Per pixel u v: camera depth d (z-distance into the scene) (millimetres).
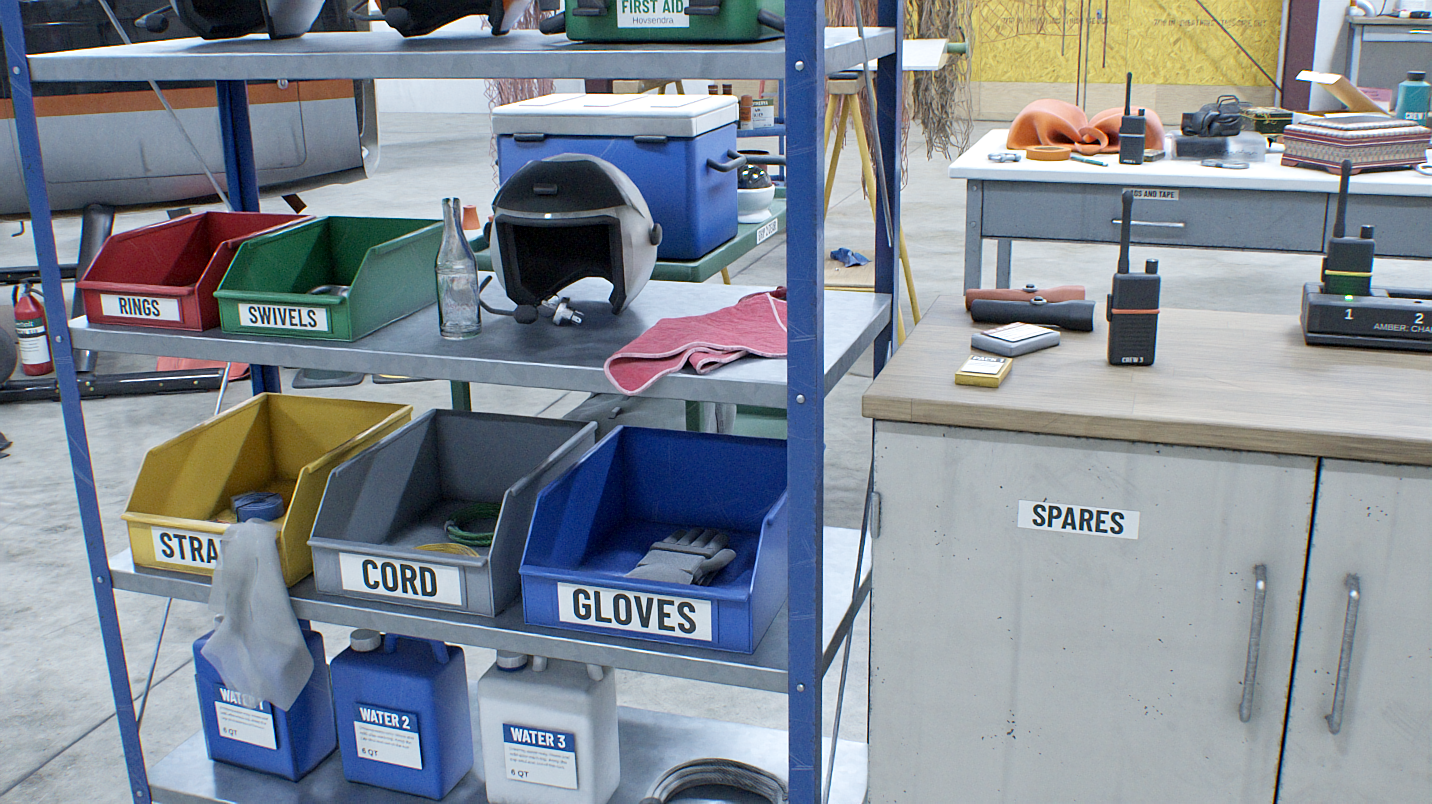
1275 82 11236
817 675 1831
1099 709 1703
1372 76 11010
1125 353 1743
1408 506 1510
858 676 2866
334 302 1910
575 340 1924
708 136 2912
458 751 2281
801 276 1662
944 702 1770
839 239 7219
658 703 2781
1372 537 1533
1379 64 10966
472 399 4735
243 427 2452
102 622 2228
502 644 1978
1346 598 1562
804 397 1707
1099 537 1637
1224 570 1600
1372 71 10999
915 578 1732
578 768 2163
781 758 2362
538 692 2144
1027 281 6224
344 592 2076
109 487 4003
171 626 3144
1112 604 1657
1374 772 1612
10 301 6338
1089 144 3680
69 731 2709
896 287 2127
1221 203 3258
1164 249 6827
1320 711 1612
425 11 2046
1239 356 1779
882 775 1833
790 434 1728
